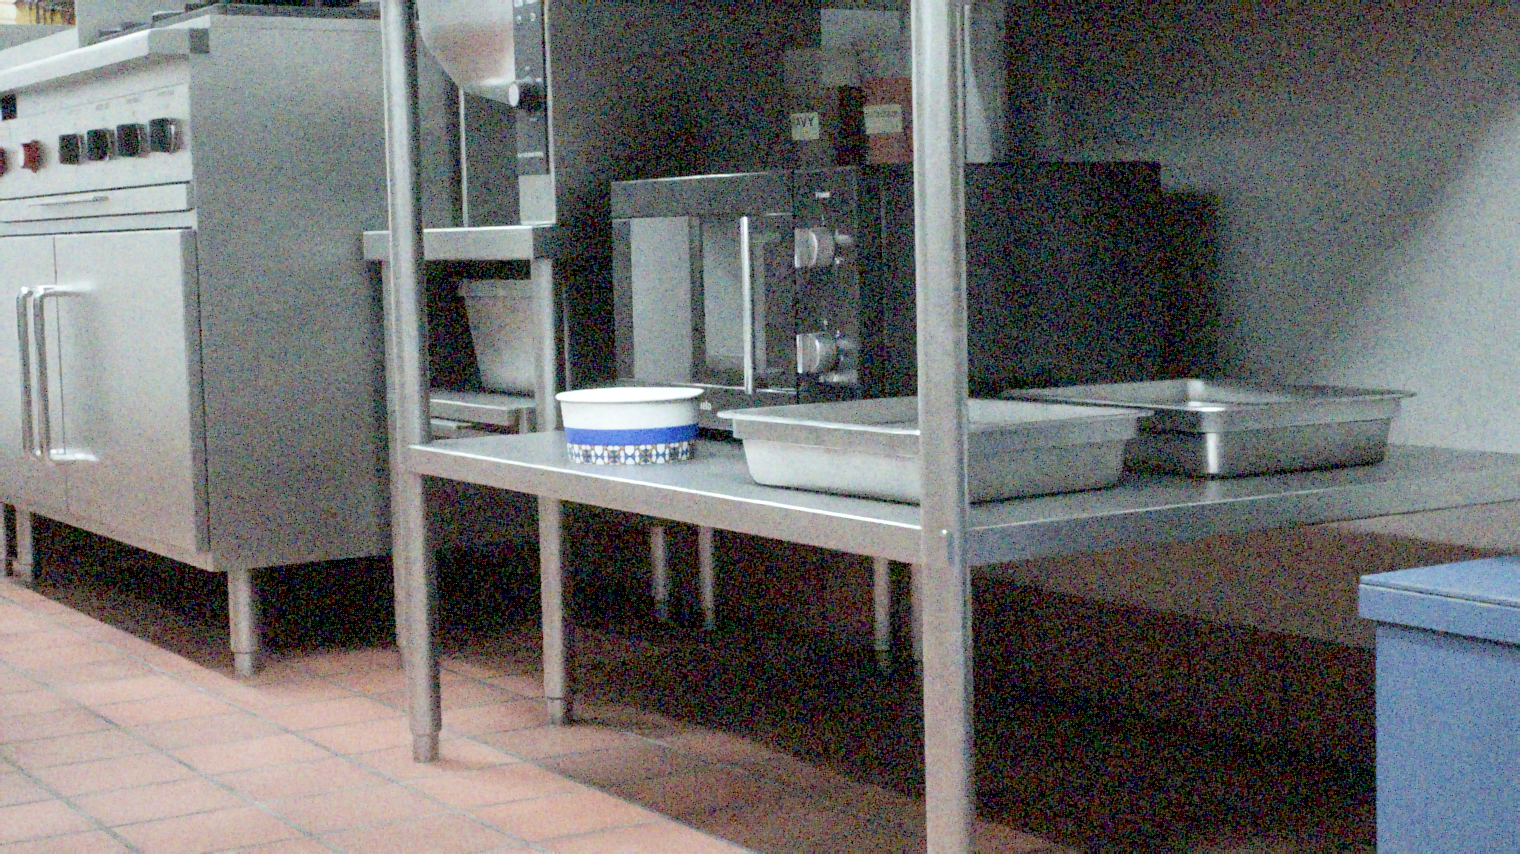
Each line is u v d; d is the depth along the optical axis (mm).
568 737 2707
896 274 2273
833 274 2284
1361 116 2393
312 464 3144
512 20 2868
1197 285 2616
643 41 2768
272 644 3390
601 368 2905
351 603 3756
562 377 2750
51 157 3592
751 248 2342
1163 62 2640
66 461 3519
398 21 2524
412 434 2561
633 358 2644
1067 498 1901
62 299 3527
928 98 1699
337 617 3619
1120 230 2422
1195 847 2164
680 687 2988
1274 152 2501
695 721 2778
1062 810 2312
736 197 2429
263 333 3097
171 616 3672
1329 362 2453
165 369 3122
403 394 2559
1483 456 2149
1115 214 2417
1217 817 2271
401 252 2545
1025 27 2847
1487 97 2255
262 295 3093
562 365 2750
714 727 2741
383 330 3188
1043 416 2072
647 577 3747
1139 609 2729
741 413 2083
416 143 2544
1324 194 2443
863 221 2250
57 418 3594
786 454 2011
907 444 1859
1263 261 2526
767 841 2222
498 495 3295
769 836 2240
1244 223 2547
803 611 3354
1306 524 1917
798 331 2344
